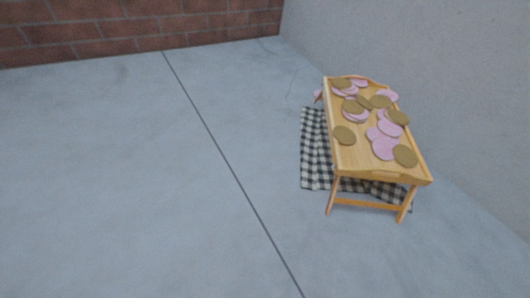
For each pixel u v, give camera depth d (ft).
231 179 2.316
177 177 2.243
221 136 2.665
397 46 2.732
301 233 2.068
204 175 2.300
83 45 3.045
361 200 2.388
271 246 1.957
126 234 1.860
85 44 3.049
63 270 1.661
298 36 4.112
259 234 2.006
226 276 1.771
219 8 3.606
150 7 3.129
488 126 2.284
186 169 2.315
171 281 1.703
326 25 3.504
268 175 2.413
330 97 2.593
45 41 2.829
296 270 1.869
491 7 2.000
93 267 1.695
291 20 4.131
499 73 2.093
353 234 2.138
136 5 3.036
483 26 2.079
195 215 2.031
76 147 2.297
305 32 3.930
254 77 3.533
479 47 2.145
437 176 2.763
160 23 3.322
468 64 2.249
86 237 1.810
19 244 1.723
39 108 2.535
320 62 3.862
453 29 2.256
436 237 2.252
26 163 2.122
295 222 2.125
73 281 1.630
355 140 2.167
